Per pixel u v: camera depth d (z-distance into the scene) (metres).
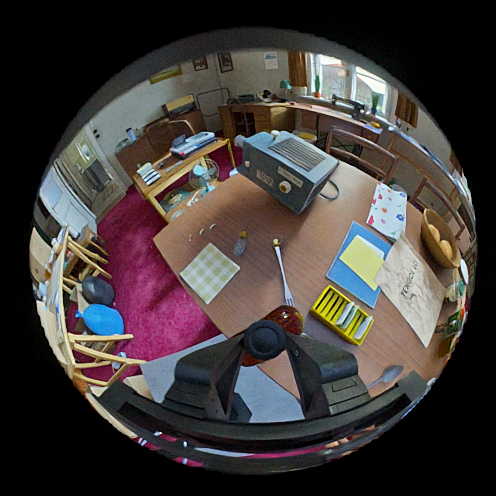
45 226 0.779
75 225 1.169
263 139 0.340
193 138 0.875
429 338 0.178
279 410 0.287
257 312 0.307
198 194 1.388
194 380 0.050
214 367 0.056
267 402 0.306
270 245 0.382
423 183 0.346
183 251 0.403
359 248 0.343
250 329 0.104
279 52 0.834
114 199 2.169
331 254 0.351
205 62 1.259
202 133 0.908
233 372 0.084
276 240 0.364
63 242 0.629
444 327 0.140
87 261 0.986
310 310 0.286
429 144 0.579
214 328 0.982
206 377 0.051
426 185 0.336
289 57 0.777
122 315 1.060
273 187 0.393
